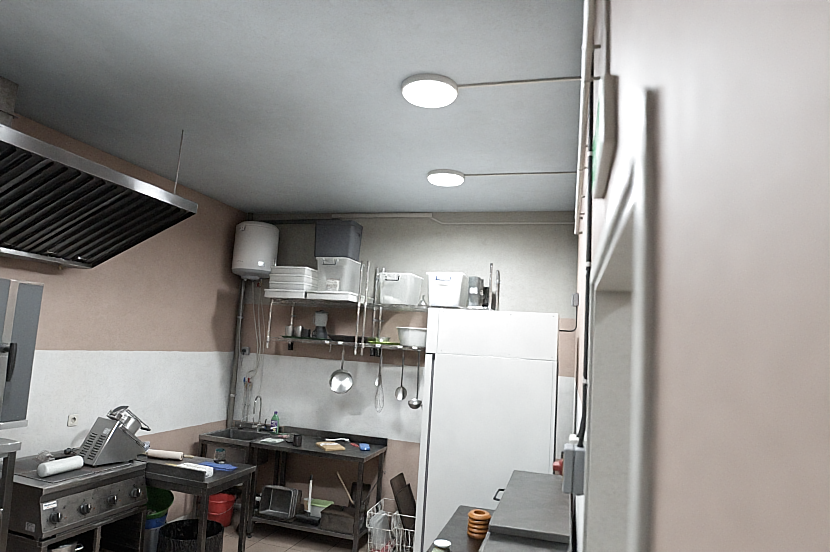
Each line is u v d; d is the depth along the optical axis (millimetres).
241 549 3899
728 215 228
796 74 157
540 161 3739
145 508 3562
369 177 4367
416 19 2169
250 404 5667
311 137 3556
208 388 5379
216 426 5514
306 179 4529
